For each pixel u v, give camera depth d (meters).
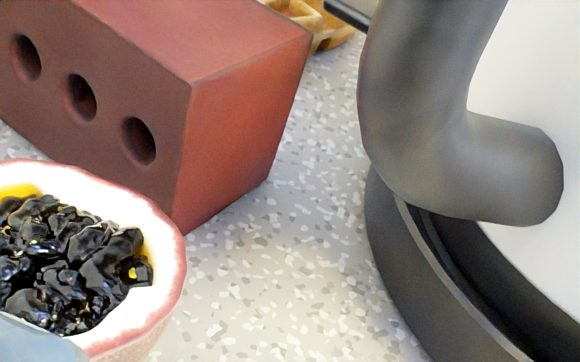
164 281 0.183
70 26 0.223
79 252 0.183
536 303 0.215
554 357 0.215
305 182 0.276
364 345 0.230
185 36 0.220
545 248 0.210
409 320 0.236
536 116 0.210
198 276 0.232
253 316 0.227
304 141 0.293
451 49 0.154
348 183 0.282
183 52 0.214
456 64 0.157
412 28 0.154
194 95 0.208
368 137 0.174
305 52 0.241
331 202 0.272
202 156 0.226
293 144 0.290
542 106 0.208
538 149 0.199
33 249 0.181
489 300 0.226
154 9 0.226
